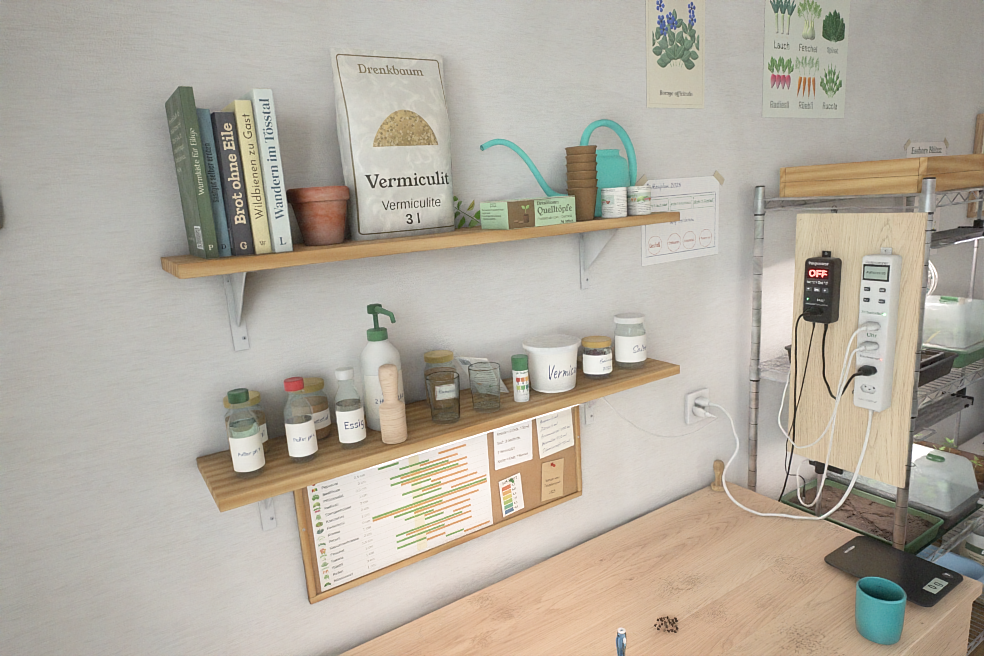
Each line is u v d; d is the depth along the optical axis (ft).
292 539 3.897
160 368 3.350
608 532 5.346
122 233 3.165
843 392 4.842
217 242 2.966
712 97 5.368
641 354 4.590
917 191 4.771
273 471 3.258
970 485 6.468
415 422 3.829
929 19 7.123
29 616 3.191
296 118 3.540
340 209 3.336
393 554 4.273
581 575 4.780
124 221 3.162
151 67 3.128
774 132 5.898
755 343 5.988
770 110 5.814
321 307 3.779
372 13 3.685
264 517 3.766
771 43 5.681
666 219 4.342
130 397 3.293
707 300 5.729
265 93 2.886
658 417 5.599
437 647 4.120
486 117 4.201
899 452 4.991
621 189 4.109
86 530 3.273
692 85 5.211
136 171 3.158
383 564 4.242
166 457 3.432
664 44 4.973
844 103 6.448
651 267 5.269
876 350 4.875
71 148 3.000
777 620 4.159
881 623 3.839
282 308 3.654
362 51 3.448
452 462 4.425
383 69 3.513
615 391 4.319
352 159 3.436
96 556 3.317
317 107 3.594
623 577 4.721
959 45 7.593
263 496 3.089
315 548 3.957
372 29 3.699
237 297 3.388
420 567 4.448
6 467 3.046
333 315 3.827
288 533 3.877
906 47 6.944
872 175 5.016
